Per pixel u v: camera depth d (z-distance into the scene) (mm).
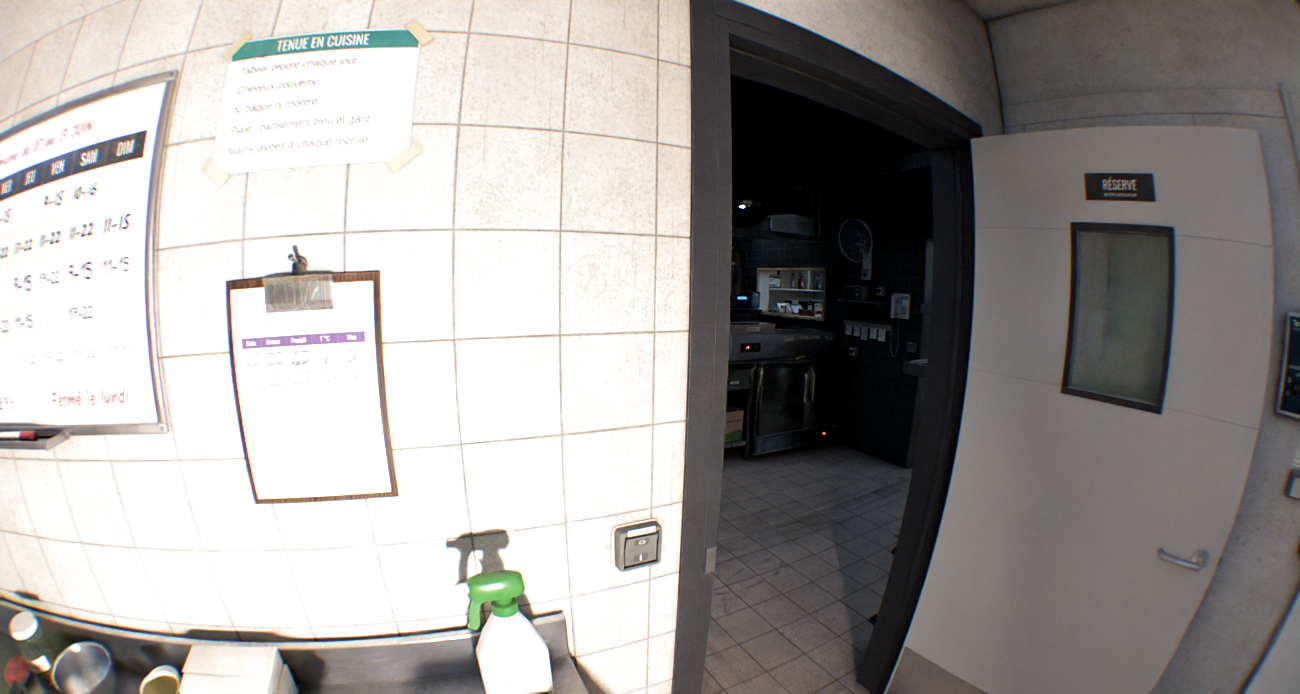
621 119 678
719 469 848
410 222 579
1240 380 447
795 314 5296
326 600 585
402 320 595
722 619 2057
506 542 703
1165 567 585
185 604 468
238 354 491
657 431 786
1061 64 923
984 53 1123
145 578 430
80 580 351
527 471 702
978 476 1132
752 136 3976
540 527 724
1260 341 390
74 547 350
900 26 922
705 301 779
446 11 535
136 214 383
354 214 544
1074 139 779
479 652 572
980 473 1126
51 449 330
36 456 309
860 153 3442
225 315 482
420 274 596
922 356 3701
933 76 995
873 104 963
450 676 656
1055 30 894
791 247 5121
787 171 4274
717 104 734
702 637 908
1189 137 482
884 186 3691
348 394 568
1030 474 984
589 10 622
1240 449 437
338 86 495
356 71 501
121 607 398
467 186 603
